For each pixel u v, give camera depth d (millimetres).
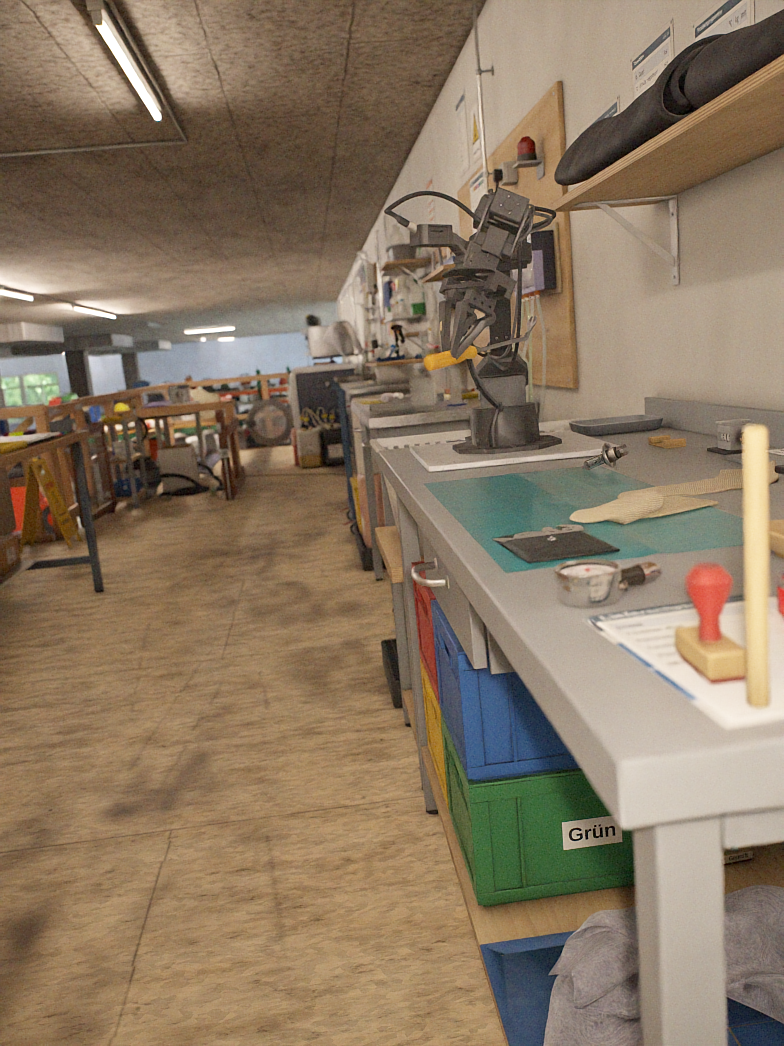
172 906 1838
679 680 547
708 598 540
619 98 2061
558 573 716
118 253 8872
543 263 2617
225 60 3584
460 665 1365
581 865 1452
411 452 1870
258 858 1986
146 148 4860
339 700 2854
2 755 2674
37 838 2165
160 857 2028
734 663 531
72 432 4374
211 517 6595
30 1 2862
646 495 1030
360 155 5525
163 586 4602
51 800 2356
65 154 4824
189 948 1699
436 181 4715
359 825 2085
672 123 1301
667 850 500
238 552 5266
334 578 4432
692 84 1212
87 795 2365
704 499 1078
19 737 2799
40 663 3523
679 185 1693
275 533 5744
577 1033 1126
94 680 3264
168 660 3411
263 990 1566
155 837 2118
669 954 512
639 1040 1114
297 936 1704
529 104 2806
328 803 2201
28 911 1868
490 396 1631
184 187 5986
